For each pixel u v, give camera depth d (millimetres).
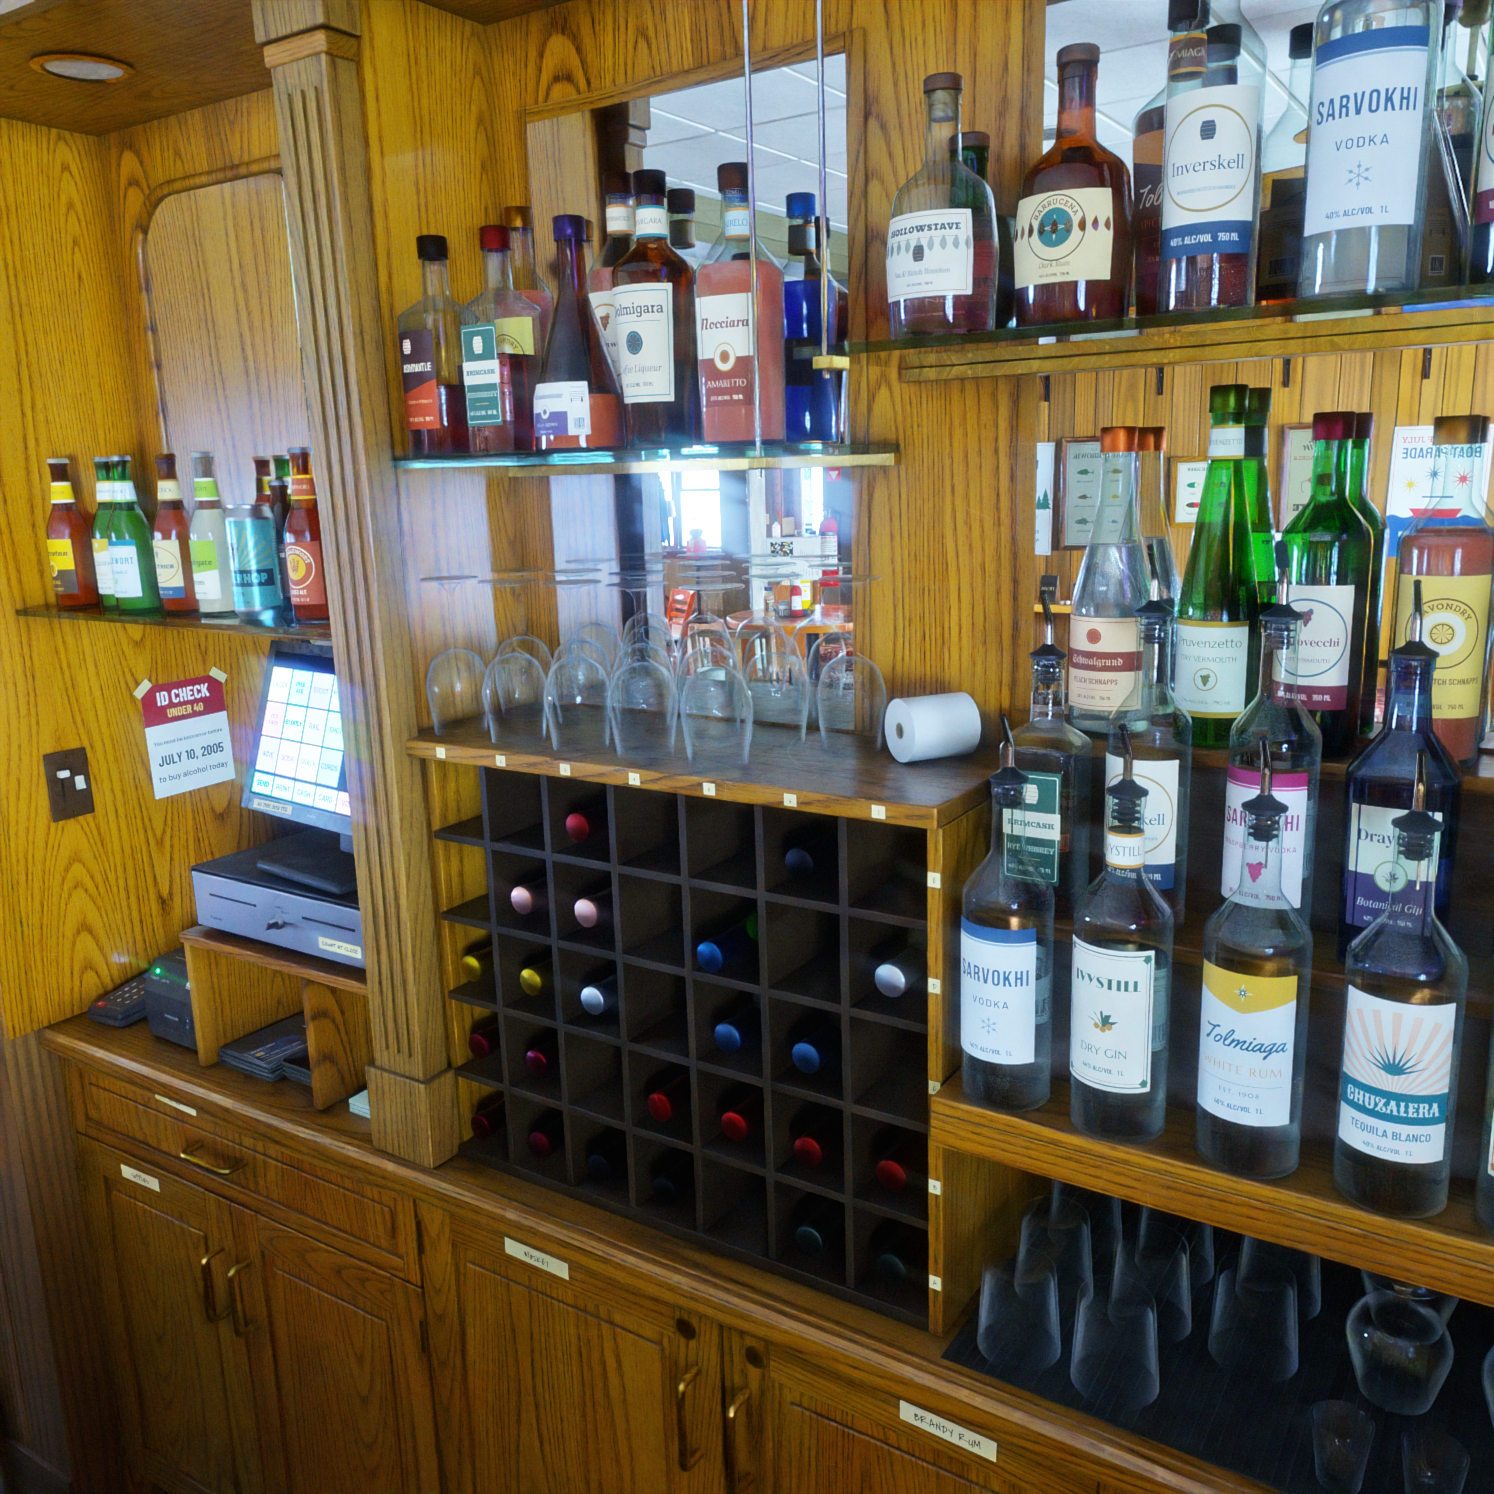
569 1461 1635
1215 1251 1432
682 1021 1524
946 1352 1284
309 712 1837
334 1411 1918
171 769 2275
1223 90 978
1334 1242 1033
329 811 1777
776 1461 1440
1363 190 930
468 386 1456
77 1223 2231
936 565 1412
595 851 1482
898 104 1334
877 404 1413
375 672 1532
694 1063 1424
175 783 2284
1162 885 1162
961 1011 1204
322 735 1810
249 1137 1898
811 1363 1374
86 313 2080
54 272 2033
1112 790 1092
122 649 2180
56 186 2024
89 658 2134
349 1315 1847
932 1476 1315
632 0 1483
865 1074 1338
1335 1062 1094
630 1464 1571
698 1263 1441
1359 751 1170
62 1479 2279
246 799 1908
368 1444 1885
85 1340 2265
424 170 1543
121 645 2178
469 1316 1700
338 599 1537
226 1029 1985
